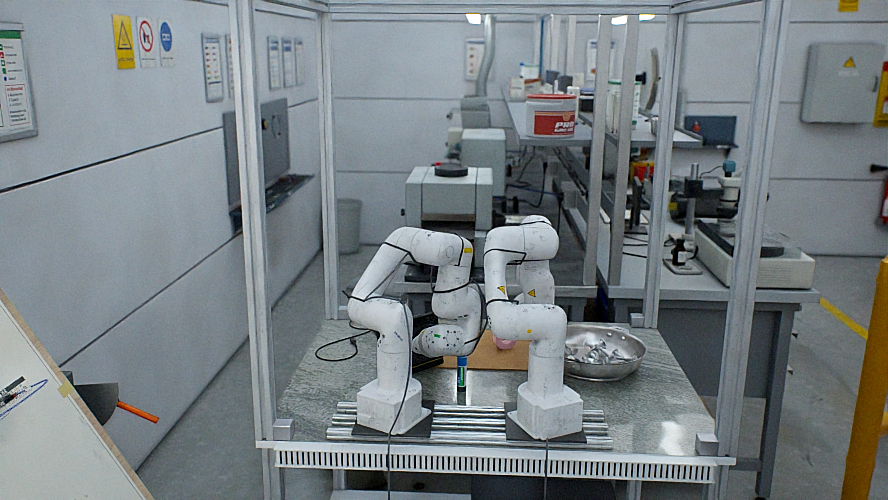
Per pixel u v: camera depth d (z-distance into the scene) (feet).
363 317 5.633
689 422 5.948
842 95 19.824
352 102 21.113
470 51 20.564
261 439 5.615
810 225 21.277
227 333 13.838
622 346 7.208
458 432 5.617
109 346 9.483
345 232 20.916
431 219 9.697
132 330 10.089
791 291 8.894
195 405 12.213
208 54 12.547
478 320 6.153
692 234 10.886
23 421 4.983
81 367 8.839
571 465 5.426
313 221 20.598
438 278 6.078
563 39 20.371
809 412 12.188
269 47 15.979
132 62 9.913
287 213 17.854
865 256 21.405
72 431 5.325
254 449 10.898
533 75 18.692
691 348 9.402
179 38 11.416
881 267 7.854
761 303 9.043
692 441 5.662
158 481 10.098
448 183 9.582
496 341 7.239
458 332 6.107
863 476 8.349
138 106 10.120
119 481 5.502
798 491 10.018
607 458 5.431
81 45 8.692
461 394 6.381
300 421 5.902
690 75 20.428
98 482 5.315
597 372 6.509
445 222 10.328
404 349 5.572
